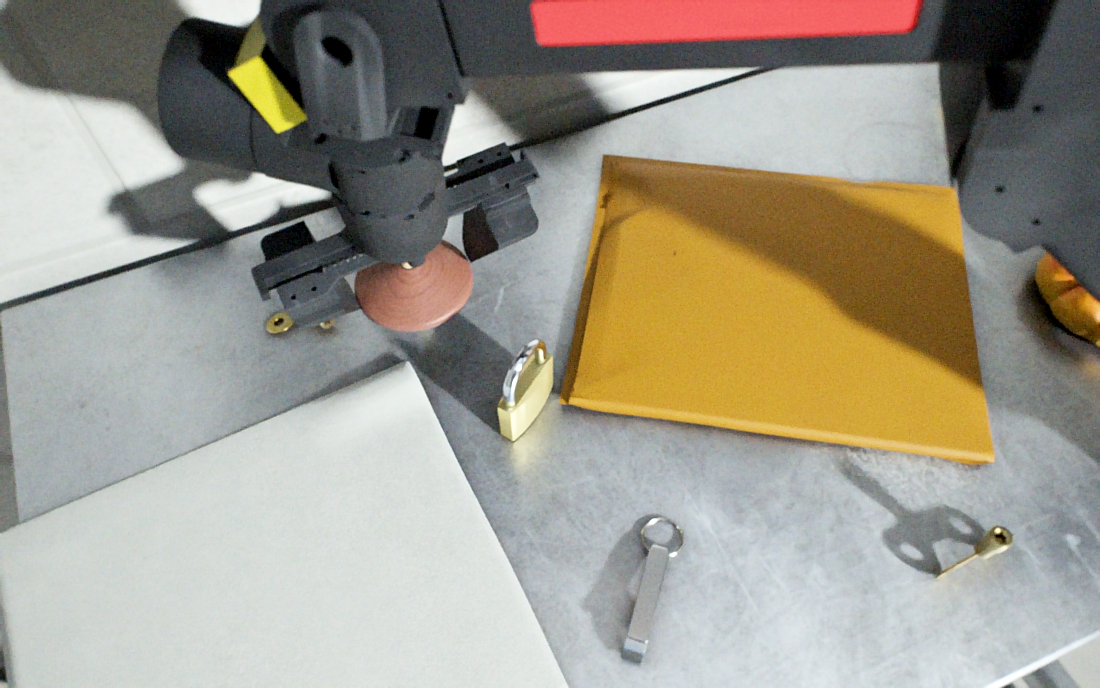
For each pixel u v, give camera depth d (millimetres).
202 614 471
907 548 485
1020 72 247
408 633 463
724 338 552
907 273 579
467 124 646
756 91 700
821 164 653
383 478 513
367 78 295
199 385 556
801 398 527
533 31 277
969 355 543
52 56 479
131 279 606
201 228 626
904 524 493
